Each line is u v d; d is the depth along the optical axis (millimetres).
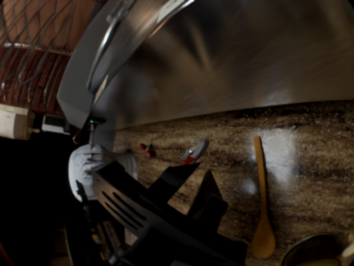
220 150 253
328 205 81
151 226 81
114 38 92
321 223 79
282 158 162
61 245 888
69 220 1606
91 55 245
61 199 1725
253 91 102
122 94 140
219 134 260
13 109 381
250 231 170
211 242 84
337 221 54
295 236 106
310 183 118
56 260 609
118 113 235
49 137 1270
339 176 79
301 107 144
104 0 282
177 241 75
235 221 197
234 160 227
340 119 87
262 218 153
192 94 129
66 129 689
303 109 141
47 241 775
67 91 217
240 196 204
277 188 158
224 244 78
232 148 234
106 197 97
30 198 1268
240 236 180
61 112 610
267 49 50
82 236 1283
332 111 99
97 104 181
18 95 387
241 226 186
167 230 74
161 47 65
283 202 144
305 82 64
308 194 116
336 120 94
